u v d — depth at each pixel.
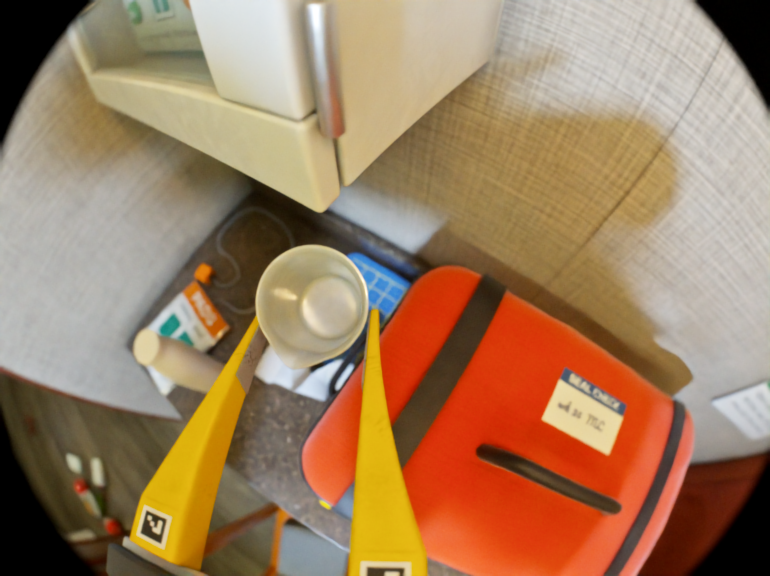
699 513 0.316
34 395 1.143
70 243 0.285
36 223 0.213
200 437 0.103
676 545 0.311
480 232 0.371
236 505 1.123
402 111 0.130
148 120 0.151
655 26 0.093
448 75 0.147
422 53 0.113
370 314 0.172
